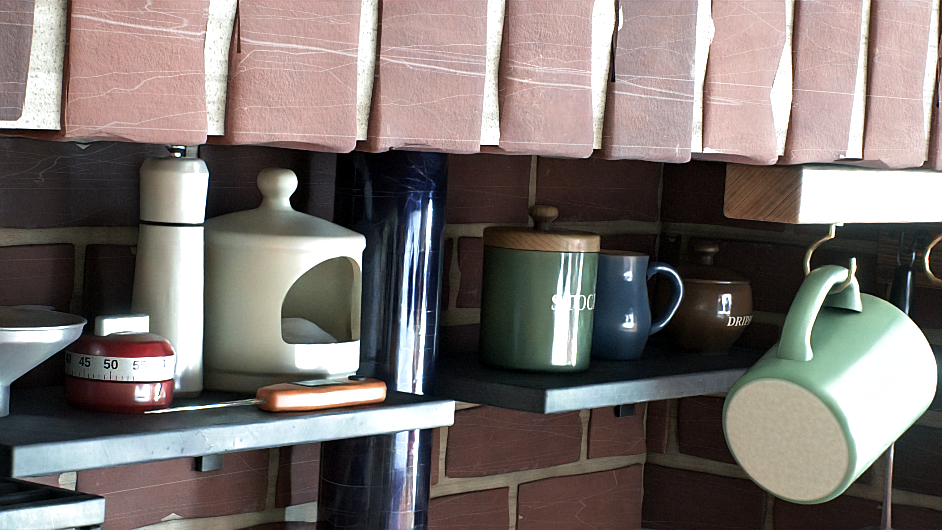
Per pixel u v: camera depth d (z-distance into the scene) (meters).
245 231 1.697
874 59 1.163
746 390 1.253
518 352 1.942
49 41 0.731
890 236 2.166
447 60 0.887
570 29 0.951
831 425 1.230
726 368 2.075
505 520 2.161
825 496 1.253
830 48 1.125
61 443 1.433
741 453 1.273
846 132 1.150
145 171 1.656
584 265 1.950
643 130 0.999
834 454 1.237
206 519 1.843
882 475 2.203
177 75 0.772
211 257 1.706
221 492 1.851
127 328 1.591
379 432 1.681
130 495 1.768
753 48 1.069
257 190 1.851
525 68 0.926
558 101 0.947
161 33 0.763
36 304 1.676
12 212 1.648
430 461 1.862
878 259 2.175
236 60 0.796
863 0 1.156
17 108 0.721
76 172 1.695
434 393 1.858
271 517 1.905
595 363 2.053
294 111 0.820
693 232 2.318
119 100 0.752
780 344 1.252
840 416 1.227
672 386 1.995
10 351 1.477
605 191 2.249
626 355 2.079
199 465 1.819
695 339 2.178
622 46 0.986
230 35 0.796
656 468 2.344
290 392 1.620
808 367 1.239
